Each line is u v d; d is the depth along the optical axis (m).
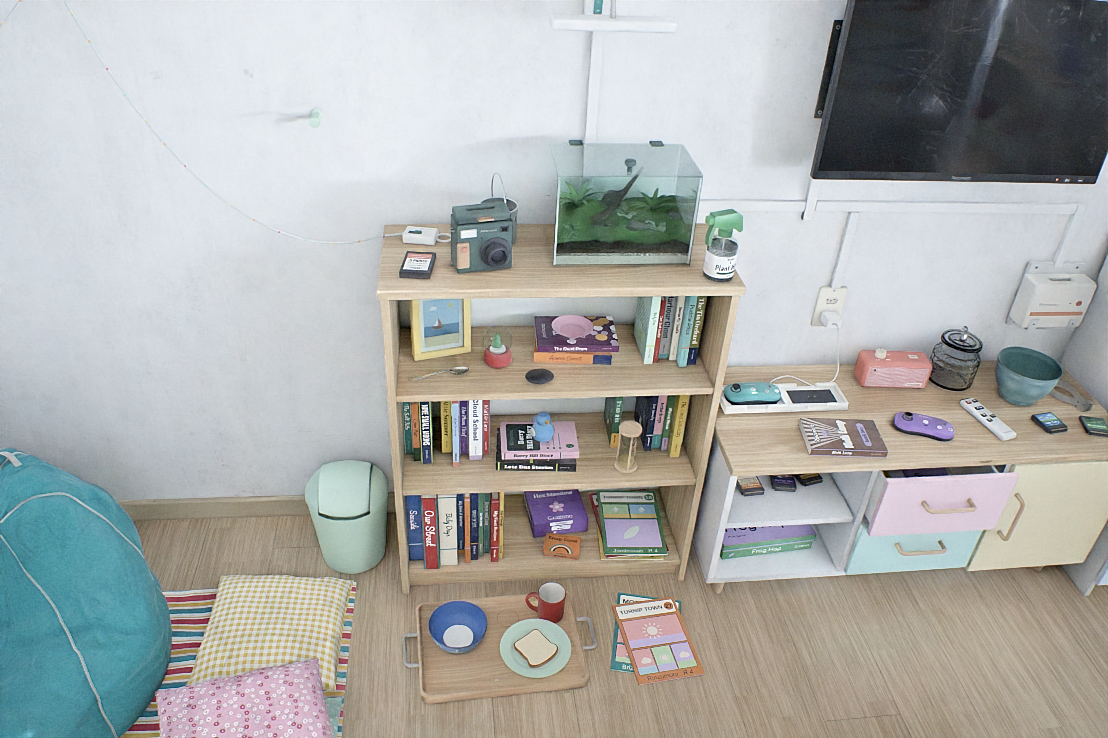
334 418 2.312
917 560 2.224
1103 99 1.880
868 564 2.211
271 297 2.086
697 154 1.992
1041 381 2.143
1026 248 2.233
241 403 2.253
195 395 2.224
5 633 1.864
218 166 1.889
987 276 2.271
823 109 1.954
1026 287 2.252
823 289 2.229
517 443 2.155
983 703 2.056
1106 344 2.253
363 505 2.178
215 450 2.331
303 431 2.325
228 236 1.985
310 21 1.738
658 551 2.299
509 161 1.955
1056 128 1.910
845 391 2.249
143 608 1.915
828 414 2.163
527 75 1.849
